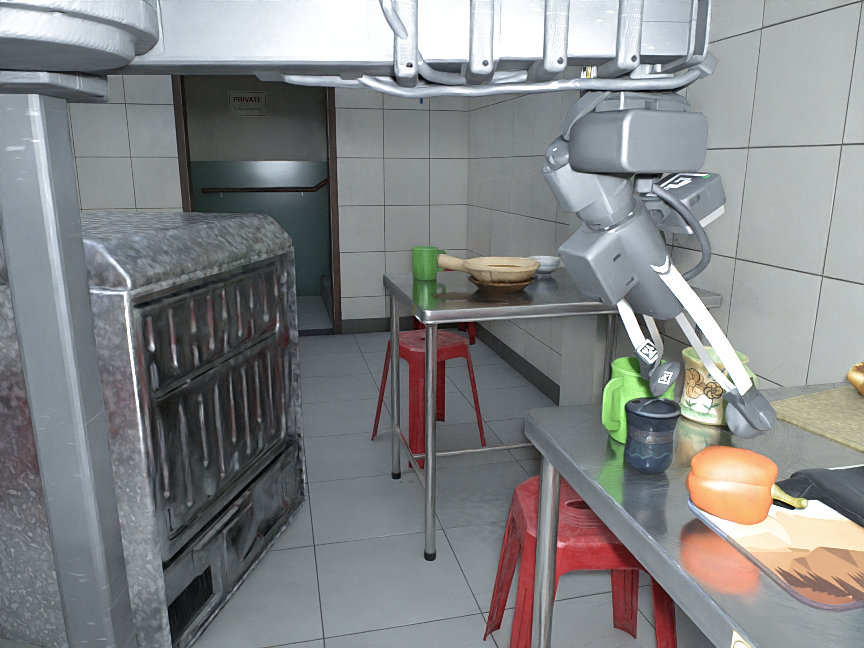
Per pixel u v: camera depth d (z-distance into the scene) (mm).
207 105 5025
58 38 250
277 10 341
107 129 3686
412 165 4148
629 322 590
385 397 3130
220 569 1562
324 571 1778
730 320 1820
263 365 1737
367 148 4057
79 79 366
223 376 1535
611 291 472
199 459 1450
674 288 476
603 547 1141
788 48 1557
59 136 412
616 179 449
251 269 1664
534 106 3109
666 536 627
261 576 1753
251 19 342
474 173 4109
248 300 1635
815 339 1527
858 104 1377
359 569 1788
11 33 240
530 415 934
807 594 535
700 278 1942
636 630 1509
